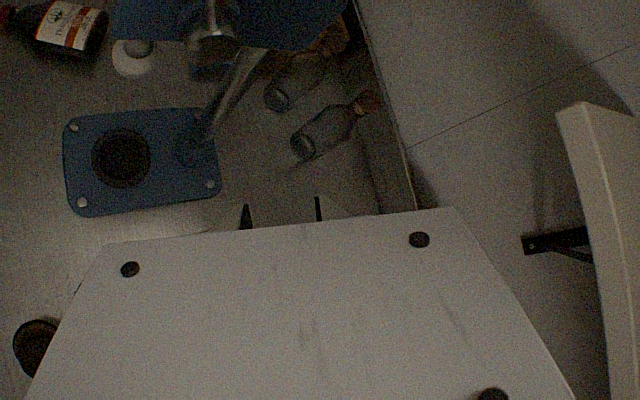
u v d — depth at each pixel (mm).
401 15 591
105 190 420
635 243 201
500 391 60
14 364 313
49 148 394
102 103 448
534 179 458
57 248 380
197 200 504
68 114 416
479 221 540
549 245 408
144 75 245
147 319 82
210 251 106
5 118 361
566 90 399
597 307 400
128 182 432
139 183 448
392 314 82
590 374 408
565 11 374
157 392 65
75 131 406
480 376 66
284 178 592
